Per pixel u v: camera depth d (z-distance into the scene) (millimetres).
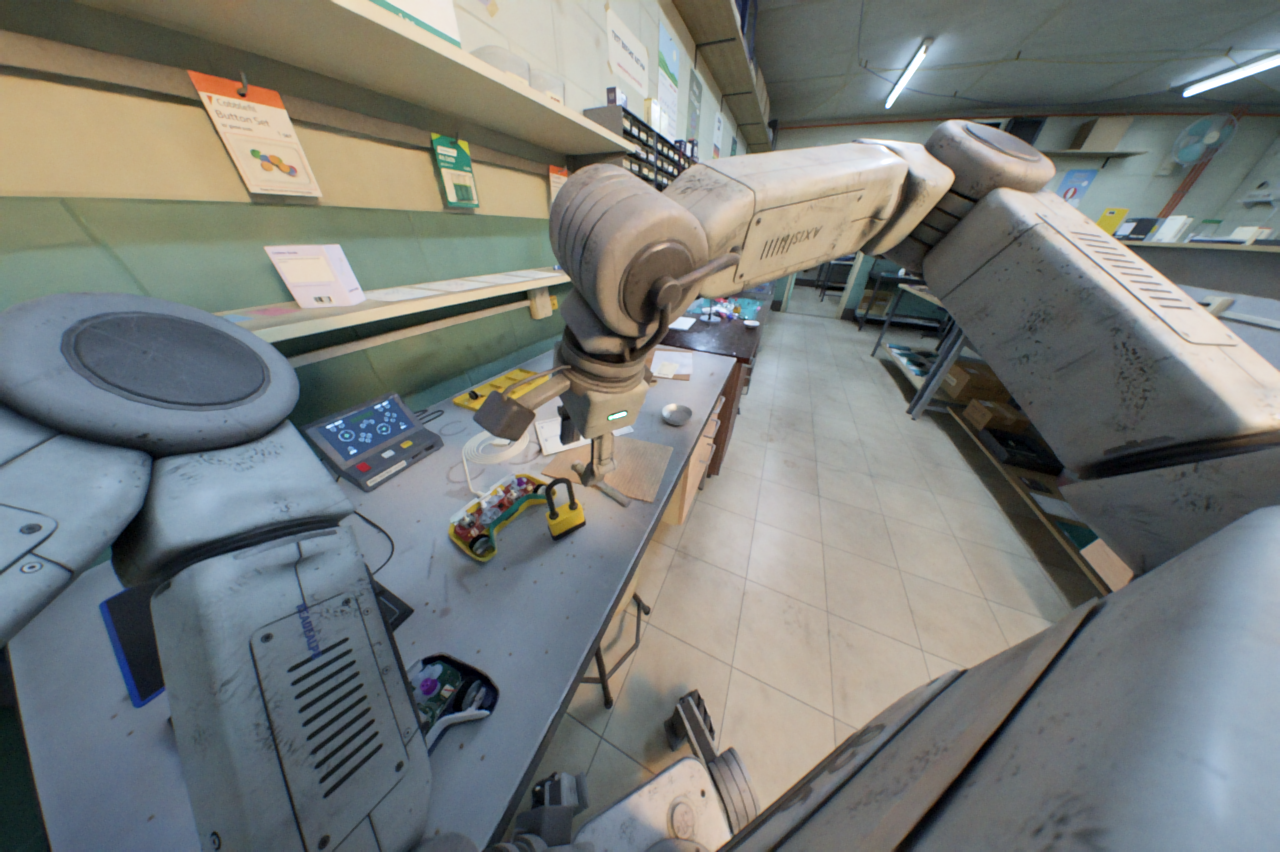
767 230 170
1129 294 150
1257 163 2515
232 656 130
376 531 440
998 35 1985
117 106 319
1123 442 146
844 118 3599
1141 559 141
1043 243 176
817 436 1923
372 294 547
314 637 154
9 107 267
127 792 218
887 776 77
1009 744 52
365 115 500
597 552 423
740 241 166
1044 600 1045
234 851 113
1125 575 772
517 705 281
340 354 560
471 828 218
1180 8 1550
